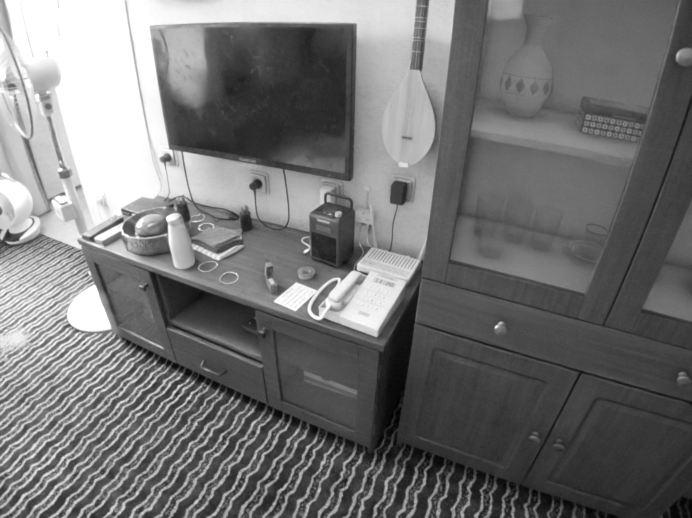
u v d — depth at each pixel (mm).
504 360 971
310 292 1201
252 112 1253
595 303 802
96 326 1782
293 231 1501
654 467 928
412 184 1259
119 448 1313
